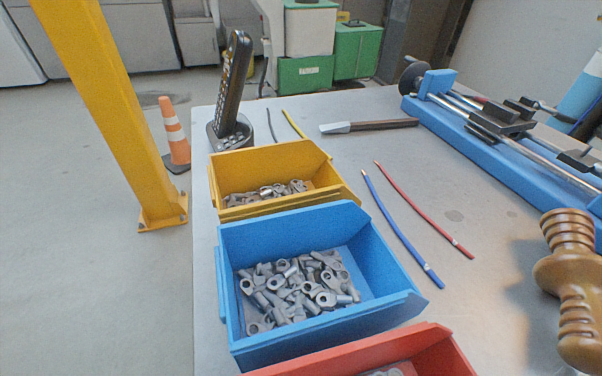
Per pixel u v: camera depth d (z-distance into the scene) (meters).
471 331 0.238
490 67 2.383
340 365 0.175
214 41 3.171
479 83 2.510
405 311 0.214
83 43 0.862
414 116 0.543
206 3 2.946
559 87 1.932
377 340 0.163
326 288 0.255
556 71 1.932
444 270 0.284
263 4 1.905
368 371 0.215
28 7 2.486
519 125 0.399
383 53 2.923
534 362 0.220
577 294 0.223
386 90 0.662
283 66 2.165
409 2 2.421
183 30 3.013
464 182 0.395
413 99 0.548
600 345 0.187
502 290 0.268
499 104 0.409
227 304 0.179
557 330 0.239
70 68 0.895
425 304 0.217
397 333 0.166
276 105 0.591
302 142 0.340
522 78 2.153
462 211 0.350
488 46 2.366
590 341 0.191
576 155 0.337
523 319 0.247
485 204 0.360
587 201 0.323
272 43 2.094
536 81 2.063
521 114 0.409
